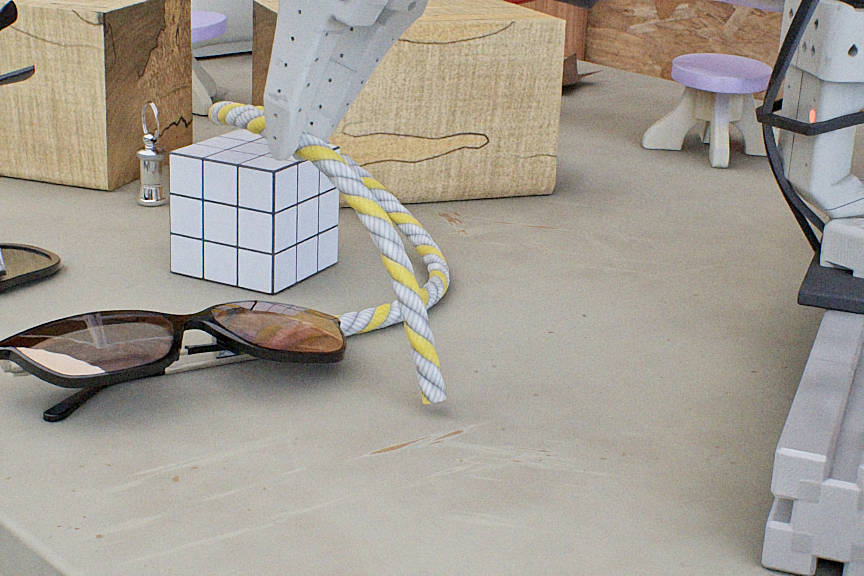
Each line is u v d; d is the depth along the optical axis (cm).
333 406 56.3
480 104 82.0
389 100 80.0
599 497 50.2
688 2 151.7
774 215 83.7
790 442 45.1
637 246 77.1
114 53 80.7
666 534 47.9
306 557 45.5
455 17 81.8
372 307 66.7
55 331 55.2
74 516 47.3
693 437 55.0
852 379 50.6
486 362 61.1
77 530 46.5
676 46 153.8
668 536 47.8
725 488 51.2
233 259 68.0
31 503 48.0
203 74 105.0
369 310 63.6
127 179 84.0
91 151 81.7
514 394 58.1
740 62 96.7
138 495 48.9
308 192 68.6
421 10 57.1
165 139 87.6
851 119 57.2
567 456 53.1
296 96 54.0
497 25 80.9
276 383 58.1
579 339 64.1
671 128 96.7
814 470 44.5
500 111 82.5
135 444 52.5
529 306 67.7
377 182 73.4
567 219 81.2
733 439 55.0
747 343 64.5
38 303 65.4
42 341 54.6
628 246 77.0
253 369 59.4
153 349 54.3
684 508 49.7
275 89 54.3
